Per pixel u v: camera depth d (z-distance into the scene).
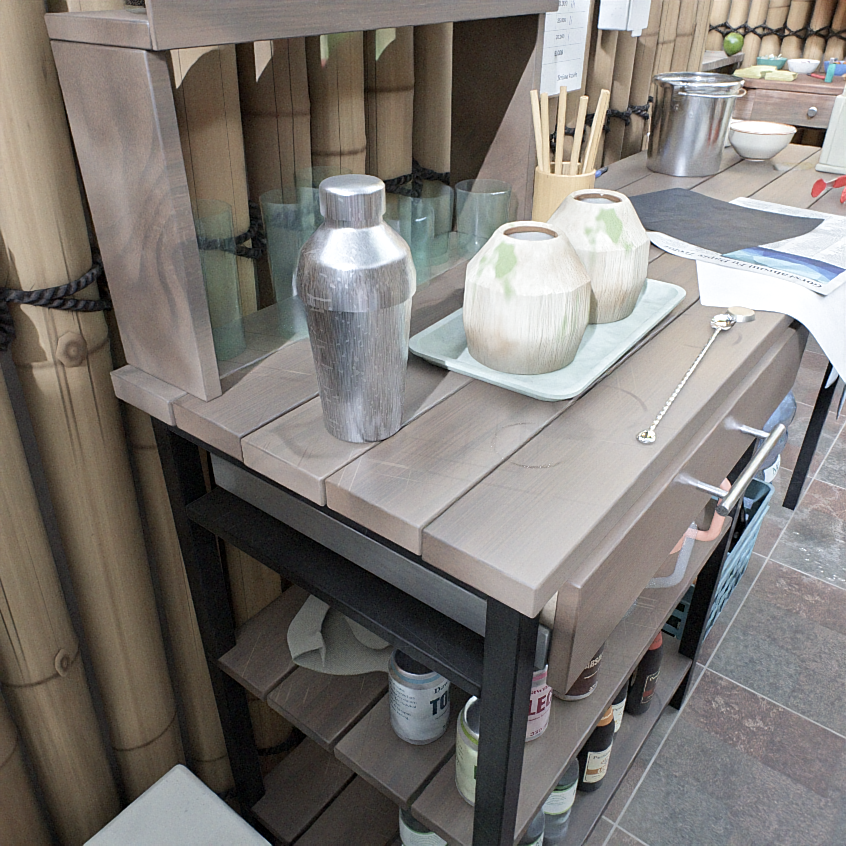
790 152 1.514
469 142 0.999
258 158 0.821
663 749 1.318
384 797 1.097
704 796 1.244
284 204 0.851
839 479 1.998
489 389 0.685
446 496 0.550
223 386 0.690
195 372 0.654
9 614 0.747
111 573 0.828
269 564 0.722
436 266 0.958
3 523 0.703
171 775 0.890
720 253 0.988
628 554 0.590
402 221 1.024
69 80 0.584
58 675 0.811
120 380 0.708
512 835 0.702
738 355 0.742
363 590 0.679
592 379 0.665
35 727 0.828
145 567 0.876
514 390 0.675
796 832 1.193
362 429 0.598
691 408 0.655
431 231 1.095
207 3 0.522
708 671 1.462
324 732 0.825
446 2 0.715
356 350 0.553
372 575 0.695
